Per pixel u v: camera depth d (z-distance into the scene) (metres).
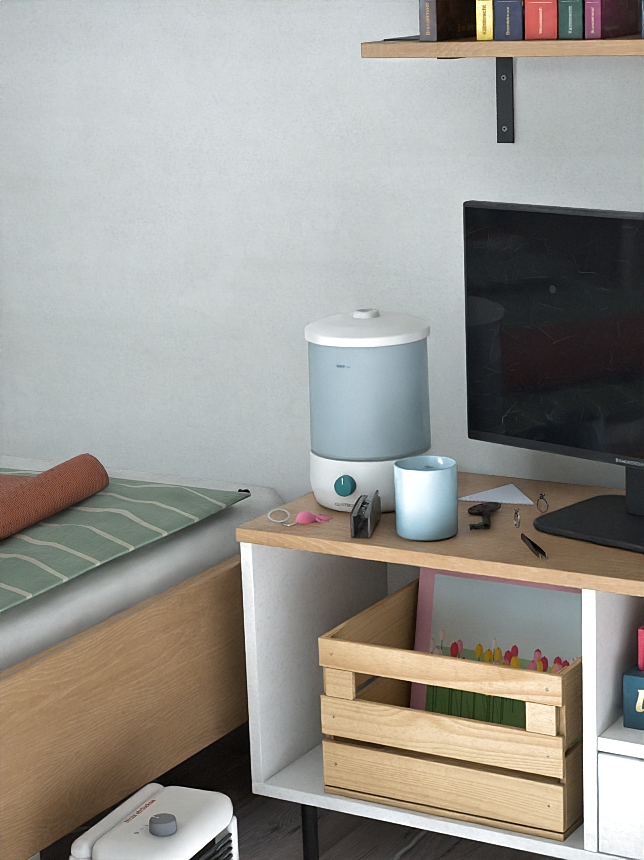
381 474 2.671
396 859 2.835
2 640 2.441
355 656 2.623
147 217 3.133
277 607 2.730
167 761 2.702
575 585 2.418
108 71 3.111
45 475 2.734
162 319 3.161
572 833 2.545
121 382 3.231
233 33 2.980
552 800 2.517
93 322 3.233
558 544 2.529
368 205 2.926
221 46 2.996
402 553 2.534
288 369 3.060
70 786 2.517
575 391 2.586
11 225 3.276
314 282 3.002
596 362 2.553
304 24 2.915
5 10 3.187
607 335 2.533
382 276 2.940
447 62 2.811
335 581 2.863
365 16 2.862
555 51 2.500
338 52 2.897
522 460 2.888
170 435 3.203
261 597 2.692
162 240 3.128
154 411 3.209
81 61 3.133
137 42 3.072
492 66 2.778
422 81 2.838
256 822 2.989
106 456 3.280
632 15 2.555
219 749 3.269
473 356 2.694
